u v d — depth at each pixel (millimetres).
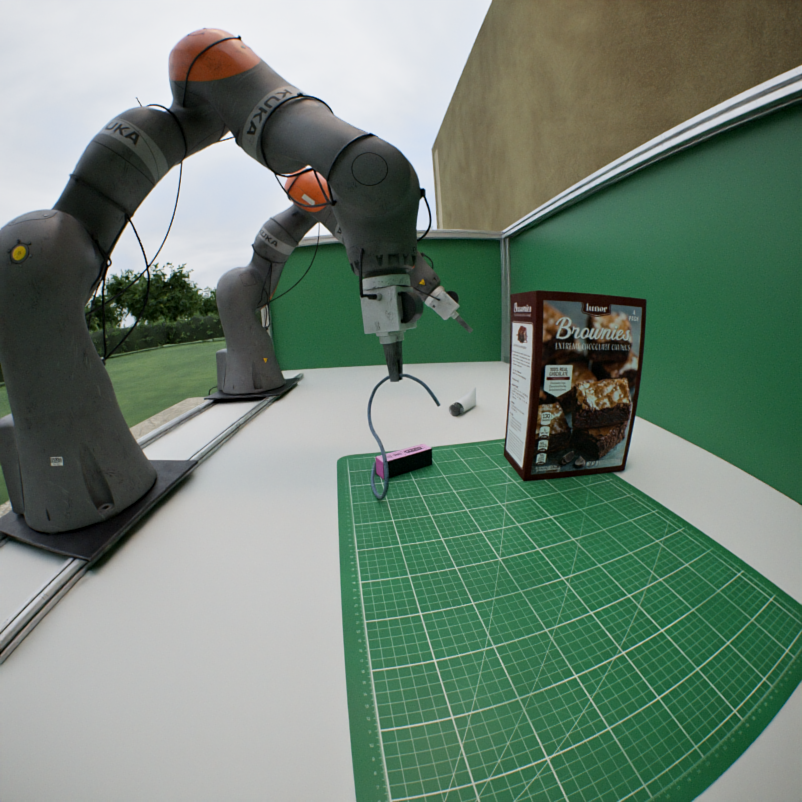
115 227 367
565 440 444
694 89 318
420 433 701
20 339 251
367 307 448
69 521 307
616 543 302
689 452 482
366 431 730
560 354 409
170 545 347
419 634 234
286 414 893
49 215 250
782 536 211
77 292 305
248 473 546
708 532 274
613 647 184
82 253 304
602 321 392
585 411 430
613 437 440
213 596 275
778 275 266
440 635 231
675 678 136
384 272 422
